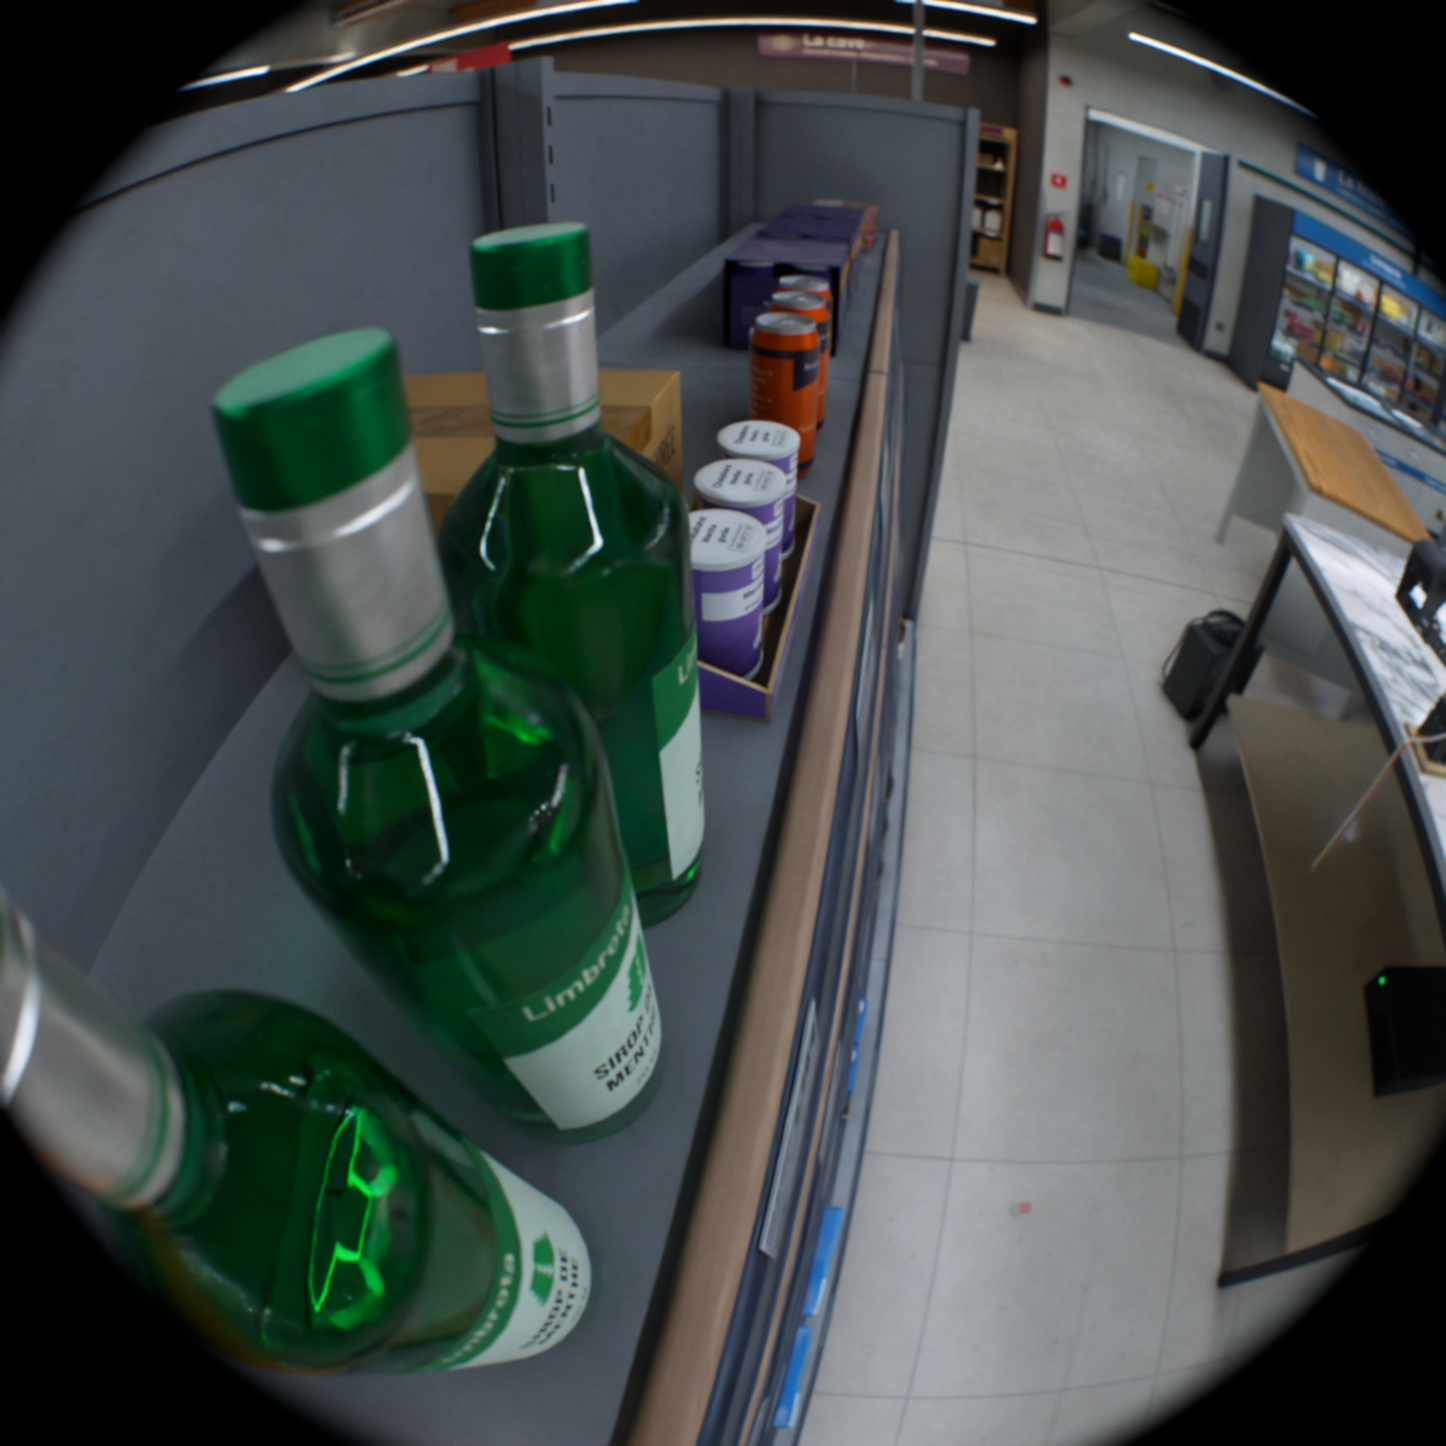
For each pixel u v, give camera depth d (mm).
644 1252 225
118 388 314
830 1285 1101
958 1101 1506
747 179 1559
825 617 460
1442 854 847
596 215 968
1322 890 1557
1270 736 1967
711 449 647
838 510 573
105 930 361
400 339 617
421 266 609
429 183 567
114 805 375
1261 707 2058
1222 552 3163
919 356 1871
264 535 98
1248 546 3234
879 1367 1055
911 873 1956
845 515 543
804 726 397
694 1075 279
